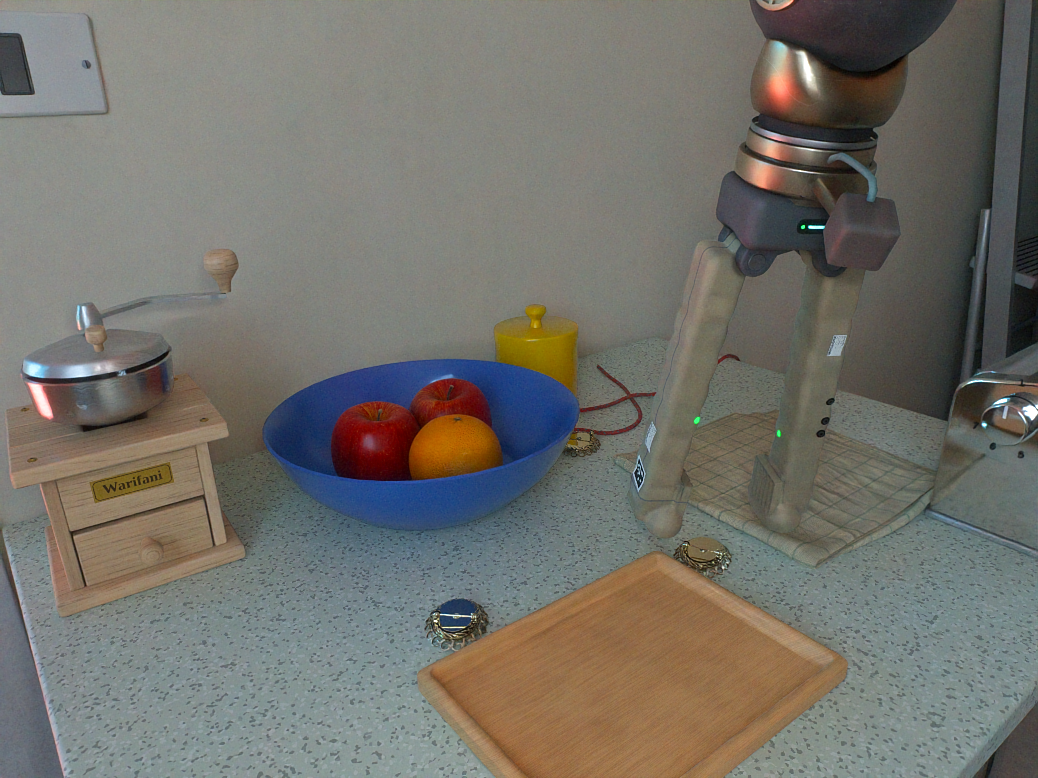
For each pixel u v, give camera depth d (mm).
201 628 494
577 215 934
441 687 418
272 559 566
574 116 890
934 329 1646
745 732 383
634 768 375
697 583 506
